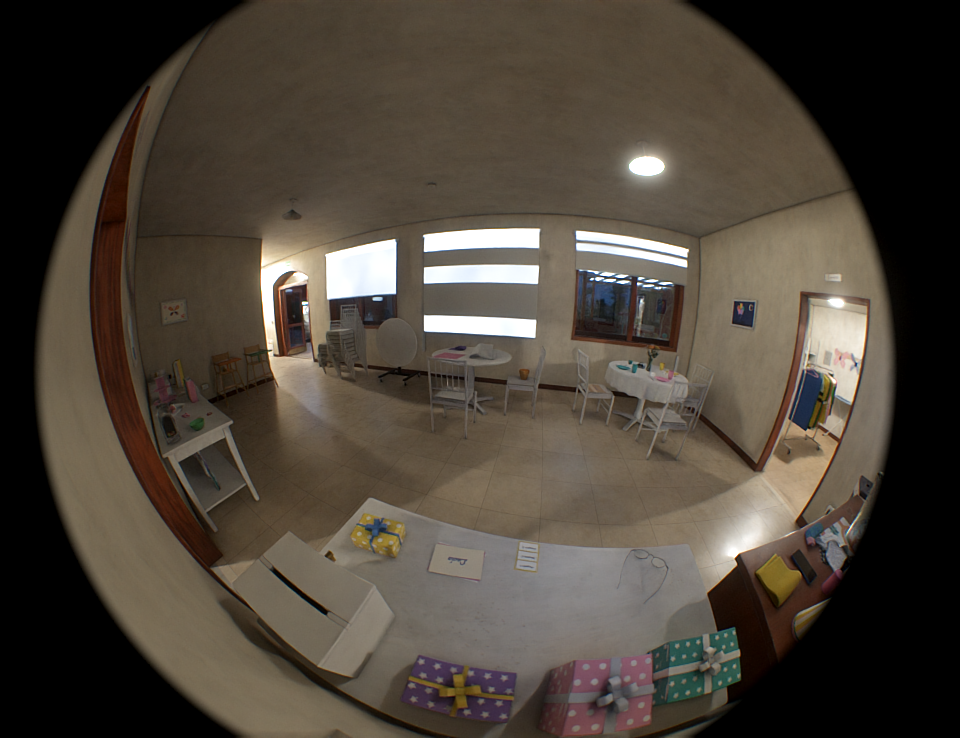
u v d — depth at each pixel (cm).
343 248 449.4
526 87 83.0
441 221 376.4
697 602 24.3
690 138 72.7
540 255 347.0
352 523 64.5
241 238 283.2
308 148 128.8
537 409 324.3
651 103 60.7
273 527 113.0
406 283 428.9
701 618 19.0
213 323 269.0
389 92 86.6
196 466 118.6
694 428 229.3
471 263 379.5
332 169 176.3
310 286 506.3
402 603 40.8
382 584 45.4
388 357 423.9
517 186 242.9
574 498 161.2
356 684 17.2
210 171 90.9
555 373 392.6
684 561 39.2
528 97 92.9
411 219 372.3
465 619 37.7
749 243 134.3
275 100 58.1
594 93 73.4
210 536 81.3
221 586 26.4
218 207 158.5
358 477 181.9
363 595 28.5
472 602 42.4
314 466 186.9
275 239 353.4
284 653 19.3
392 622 35.2
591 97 78.1
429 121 125.5
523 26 32.1
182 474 73.5
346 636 20.9
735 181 83.2
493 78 77.9
